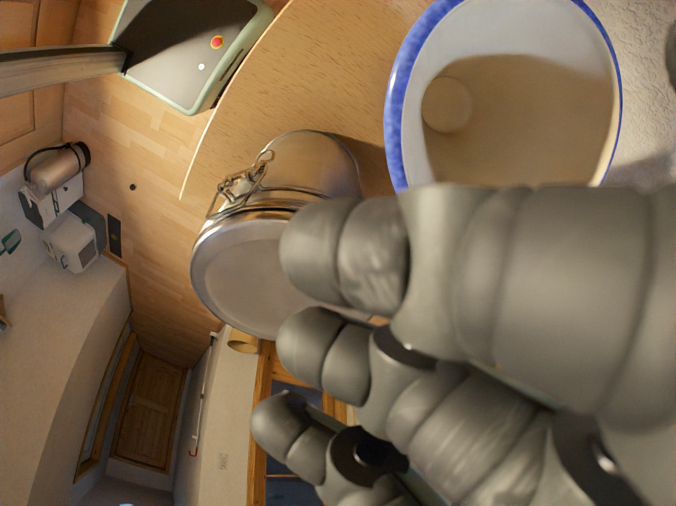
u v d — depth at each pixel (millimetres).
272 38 120
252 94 153
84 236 904
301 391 3888
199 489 813
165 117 759
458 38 61
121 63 352
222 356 1669
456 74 117
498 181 131
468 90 134
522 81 84
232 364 1686
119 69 364
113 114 655
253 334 138
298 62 138
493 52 73
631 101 59
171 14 311
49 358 593
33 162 459
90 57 223
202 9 331
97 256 1136
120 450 1570
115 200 1016
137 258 1391
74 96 484
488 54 77
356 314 122
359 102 165
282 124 176
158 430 2259
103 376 1269
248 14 380
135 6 239
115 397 1677
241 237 83
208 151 185
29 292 624
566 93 65
